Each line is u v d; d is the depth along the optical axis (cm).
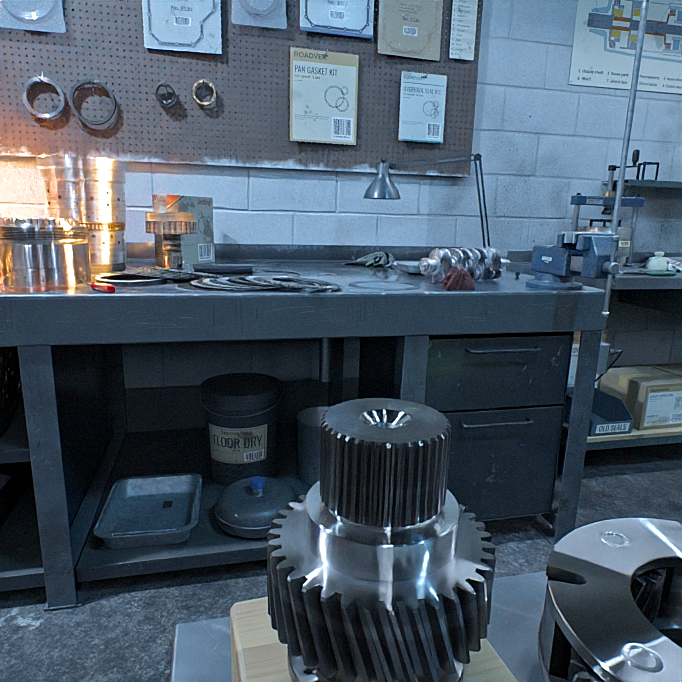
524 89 262.3
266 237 249.5
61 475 145.5
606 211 244.2
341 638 14.7
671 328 315.4
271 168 243.1
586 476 243.4
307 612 14.9
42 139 219.8
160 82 222.2
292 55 228.8
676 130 286.4
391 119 247.4
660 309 259.0
